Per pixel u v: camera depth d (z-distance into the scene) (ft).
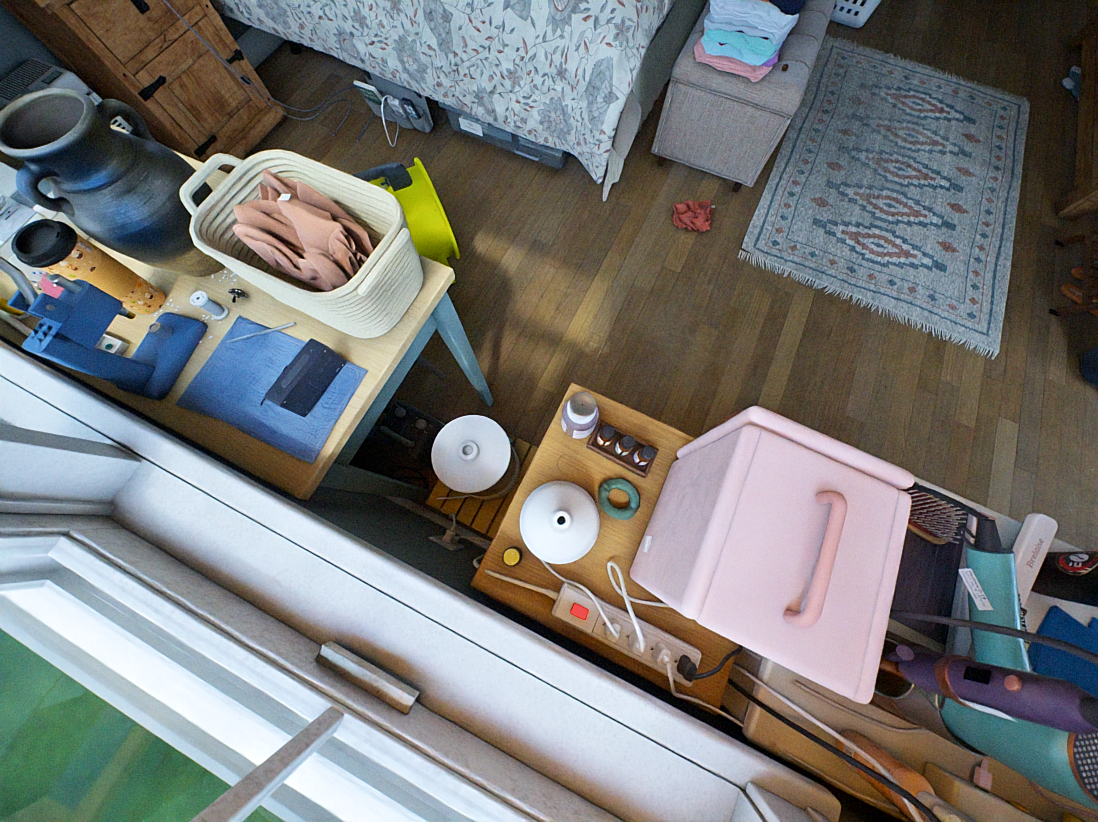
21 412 1.639
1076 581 1.587
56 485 1.346
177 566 1.424
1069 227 5.607
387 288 1.947
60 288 2.131
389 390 2.494
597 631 1.752
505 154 5.845
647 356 4.878
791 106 4.342
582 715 1.346
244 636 1.236
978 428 4.659
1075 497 4.425
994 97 6.380
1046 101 6.405
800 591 1.108
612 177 5.221
